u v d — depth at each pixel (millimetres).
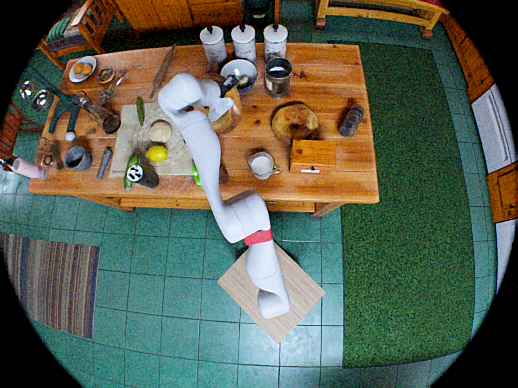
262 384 1572
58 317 1736
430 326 1594
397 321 1625
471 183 1854
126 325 1716
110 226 1921
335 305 1689
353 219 1833
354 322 1645
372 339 1605
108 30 2521
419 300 1651
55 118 1139
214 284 1770
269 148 1054
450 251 1724
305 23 2364
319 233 1825
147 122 1117
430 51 2216
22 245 1909
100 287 1797
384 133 2000
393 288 1687
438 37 2276
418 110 2043
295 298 1014
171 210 1930
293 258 1789
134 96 1164
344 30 2320
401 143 1970
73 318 1733
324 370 1576
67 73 1247
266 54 1119
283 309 712
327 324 1658
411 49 2226
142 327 1709
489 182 1816
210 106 661
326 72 1141
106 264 1842
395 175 1903
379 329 1620
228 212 454
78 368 1624
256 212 460
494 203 1747
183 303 1744
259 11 2144
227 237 463
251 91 1132
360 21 2349
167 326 1705
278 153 1046
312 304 1004
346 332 1631
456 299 1626
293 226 1849
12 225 1970
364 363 1565
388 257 1746
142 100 1155
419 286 1677
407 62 2184
